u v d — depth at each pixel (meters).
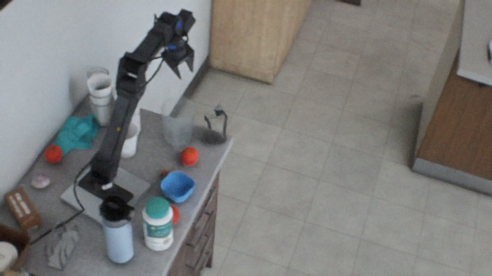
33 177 2.031
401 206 3.246
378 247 3.050
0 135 1.817
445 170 3.331
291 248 3.011
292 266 2.939
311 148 3.493
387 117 3.725
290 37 3.875
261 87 3.822
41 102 2.011
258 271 2.906
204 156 2.158
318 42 4.198
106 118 2.191
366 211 3.206
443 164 3.309
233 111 3.653
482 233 3.151
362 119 3.694
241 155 3.415
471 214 3.239
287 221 3.125
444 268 2.982
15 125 1.888
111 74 2.511
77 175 1.866
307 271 2.925
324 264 2.959
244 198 3.207
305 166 3.394
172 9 2.971
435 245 3.079
